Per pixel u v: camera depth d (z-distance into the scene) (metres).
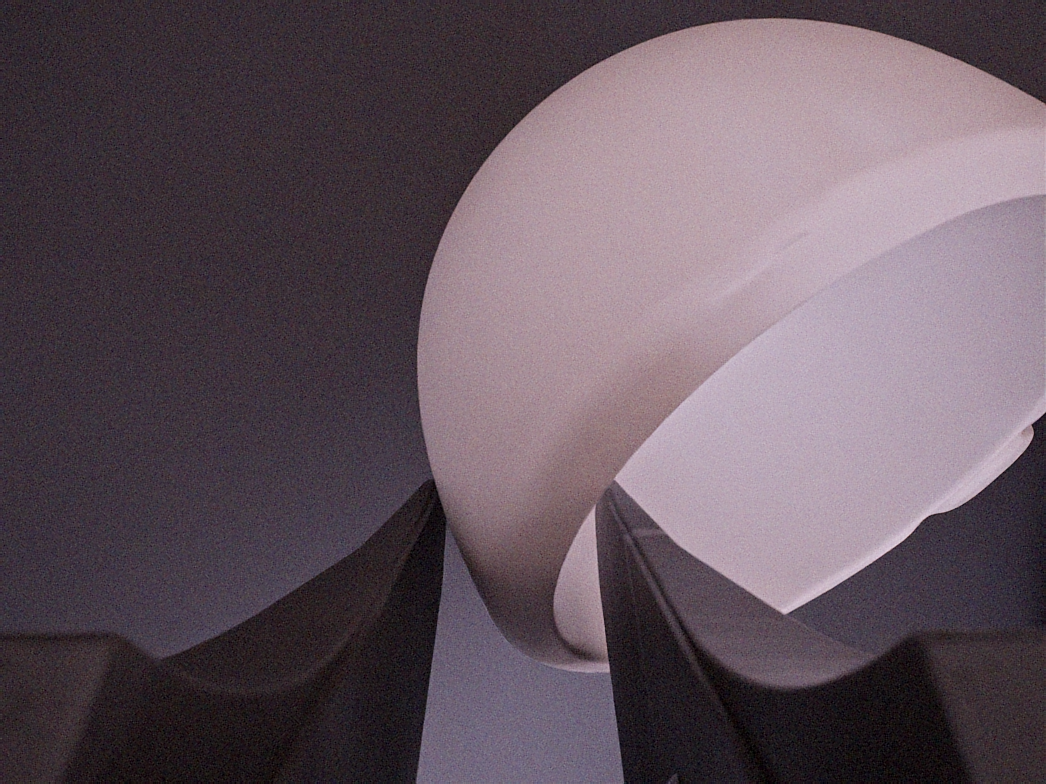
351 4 0.294
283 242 0.287
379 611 0.094
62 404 0.272
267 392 0.284
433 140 0.298
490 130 0.302
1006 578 0.334
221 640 0.083
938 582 0.329
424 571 0.127
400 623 0.108
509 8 0.304
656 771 0.102
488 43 0.303
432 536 0.133
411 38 0.297
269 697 0.060
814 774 0.053
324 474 0.287
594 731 0.301
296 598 0.095
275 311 0.286
